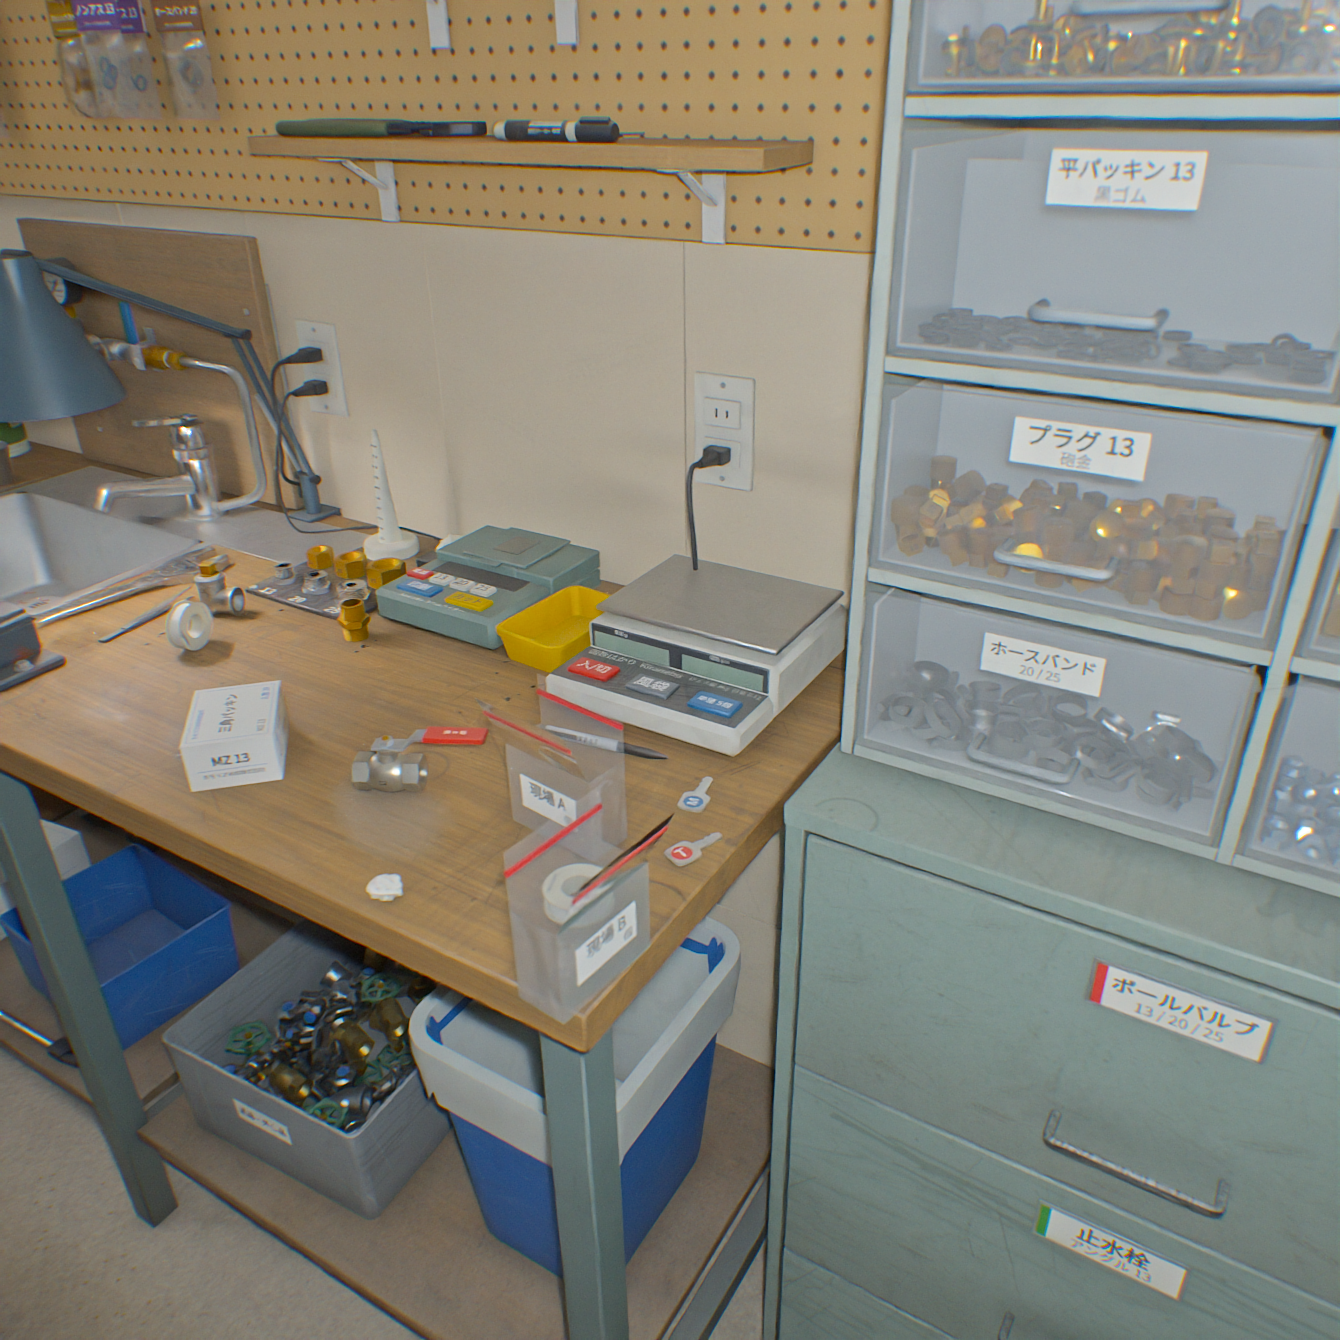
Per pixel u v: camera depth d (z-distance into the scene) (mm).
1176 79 612
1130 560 757
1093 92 687
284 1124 1314
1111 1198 859
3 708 1076
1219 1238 820
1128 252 754
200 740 932
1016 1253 942
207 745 928
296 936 1556
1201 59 619
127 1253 1485
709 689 1015
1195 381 689
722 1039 1602
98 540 1583
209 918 1613
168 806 928
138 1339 1384
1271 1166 770
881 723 912
